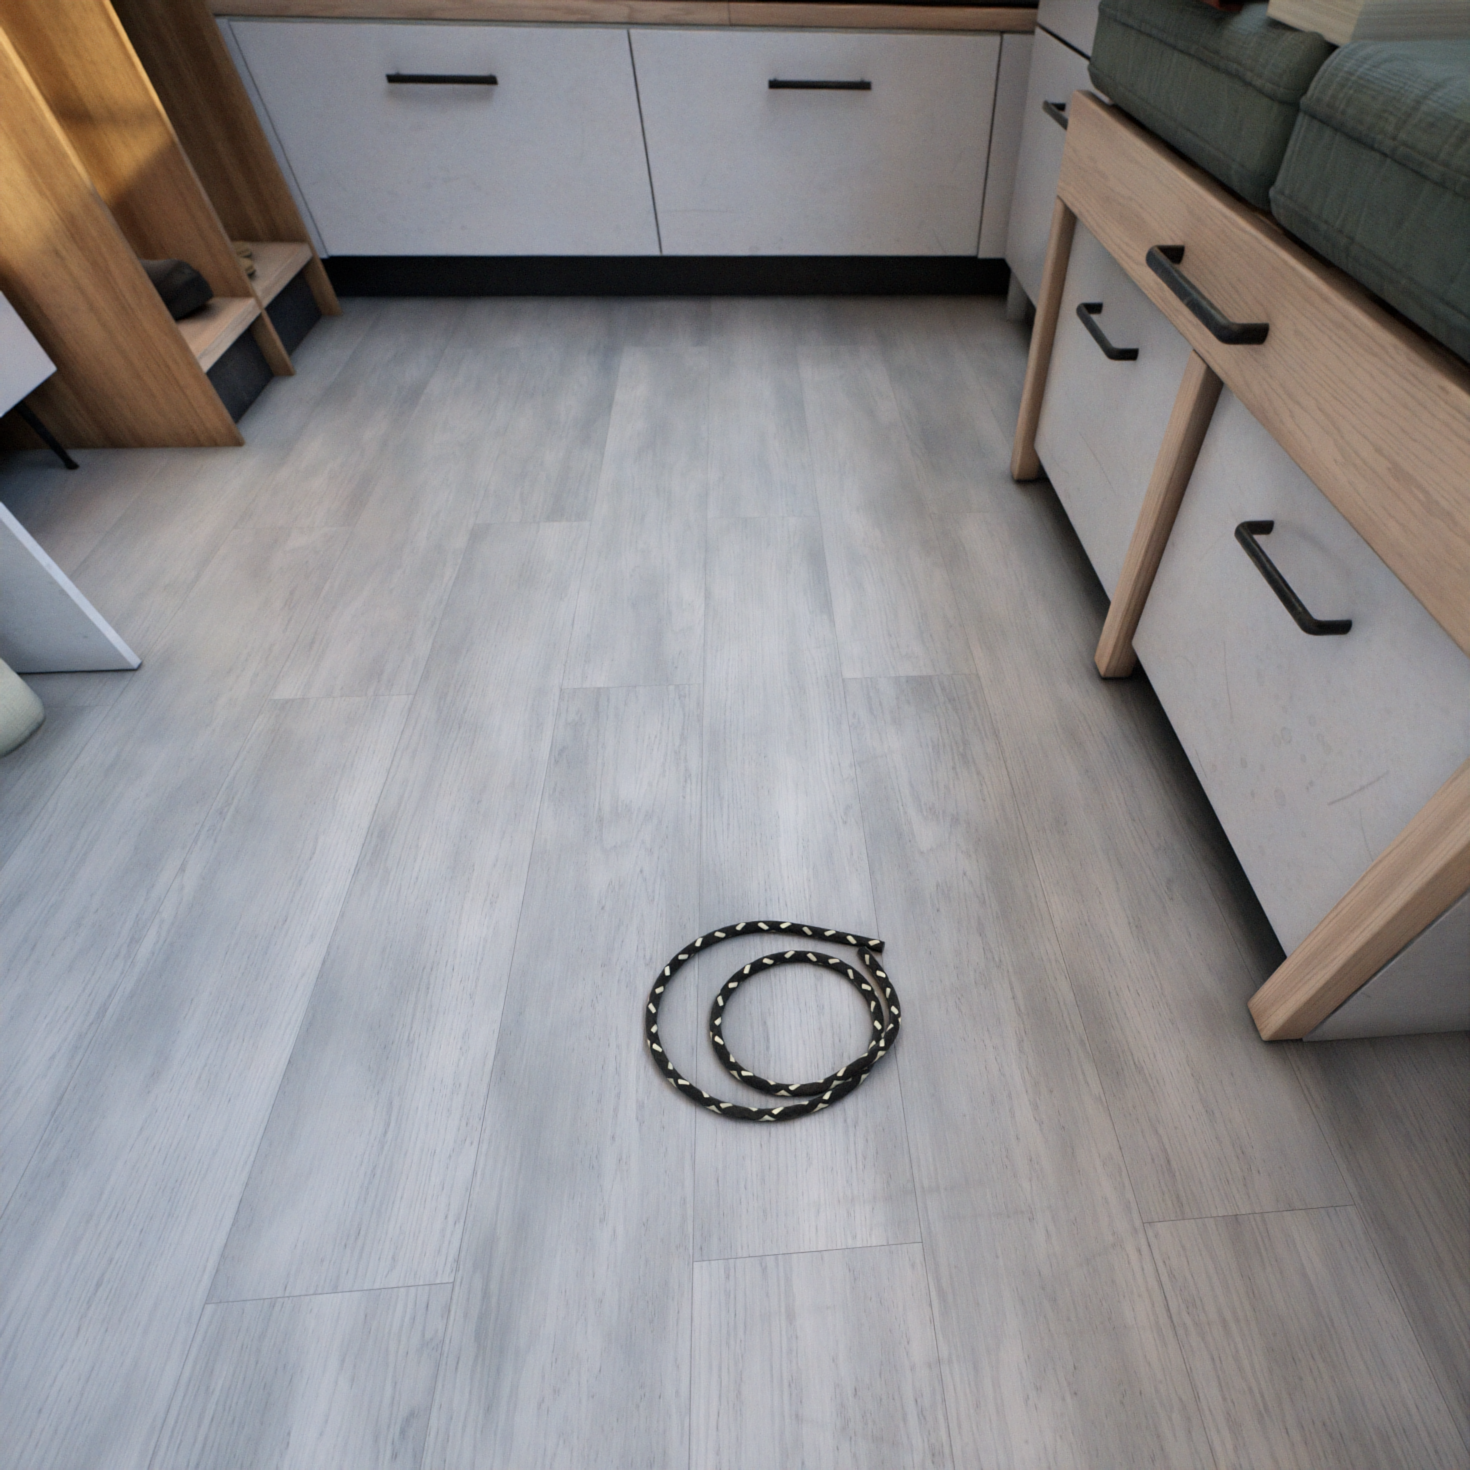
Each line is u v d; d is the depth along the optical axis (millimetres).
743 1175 556
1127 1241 536
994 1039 622
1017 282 1480
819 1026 626
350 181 1343
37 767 772
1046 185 1226
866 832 746
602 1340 494
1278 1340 502
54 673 854
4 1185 541
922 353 1421
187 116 1240
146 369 1074
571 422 1231
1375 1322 510
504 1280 513
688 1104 585
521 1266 518
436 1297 506
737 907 692
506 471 1136
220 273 1191
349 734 809
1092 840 747
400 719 824
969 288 1593
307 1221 531
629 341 1423
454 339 1411
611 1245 527
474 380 1312
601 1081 594
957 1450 465
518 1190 546
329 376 1309
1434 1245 538
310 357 1352
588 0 1211
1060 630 941
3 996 625
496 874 707
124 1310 498
